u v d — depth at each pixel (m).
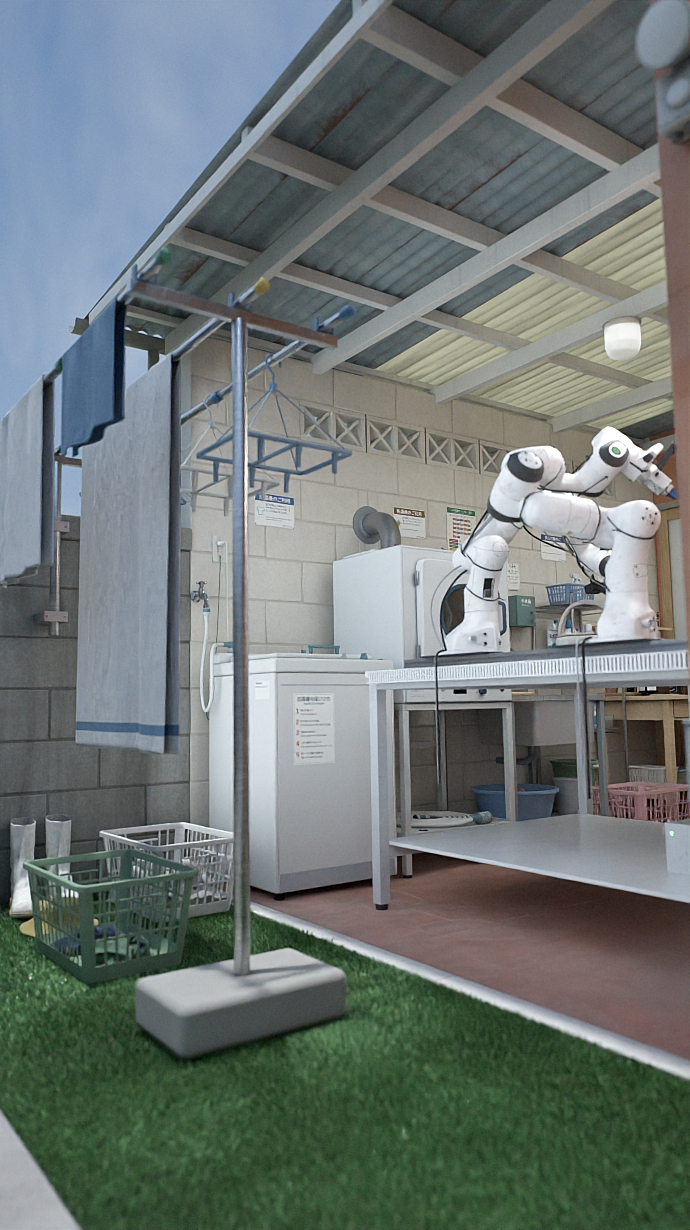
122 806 3.496
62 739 3.387
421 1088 1.633
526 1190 1.281
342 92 2.588
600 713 4.446
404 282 3.691
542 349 4.091
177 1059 1.779
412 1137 1.450
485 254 3.282
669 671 2.143
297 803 3.247
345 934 2.714
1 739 3.252
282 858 3.188
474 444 4.875
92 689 2.833
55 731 3.370
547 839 3.044
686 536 1.523
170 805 3.614
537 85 2.583
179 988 1.881
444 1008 2.073
